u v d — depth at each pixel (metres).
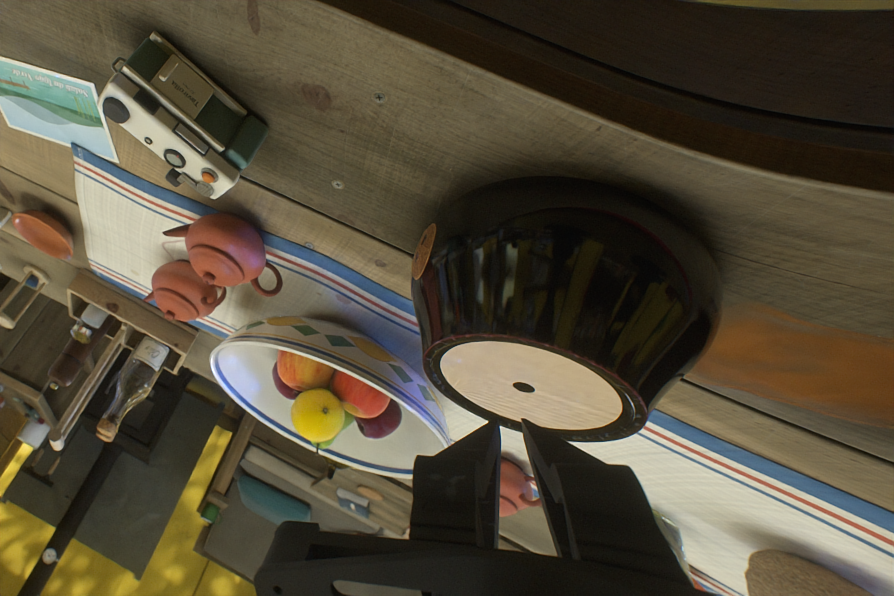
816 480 0.517
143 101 0.419
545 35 0.624
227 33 0.414
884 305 0.374
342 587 3.292
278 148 0.483
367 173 0.460
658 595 0.134
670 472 0.599
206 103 0.451
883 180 0.331
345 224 0.528
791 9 0.303
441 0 0.649
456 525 0.175
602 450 0.624
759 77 0.585
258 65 0.424
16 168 0.733
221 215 0.573
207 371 1.020
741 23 0.558
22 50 0.538
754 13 0.551
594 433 0.389
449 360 0.402
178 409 3.705
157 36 0.437
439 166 0.422
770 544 0.622
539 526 0.874
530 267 0.352
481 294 0.366
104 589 3.350
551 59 0.641
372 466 0.743
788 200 0.339
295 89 0.426
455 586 0.151
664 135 0.339
